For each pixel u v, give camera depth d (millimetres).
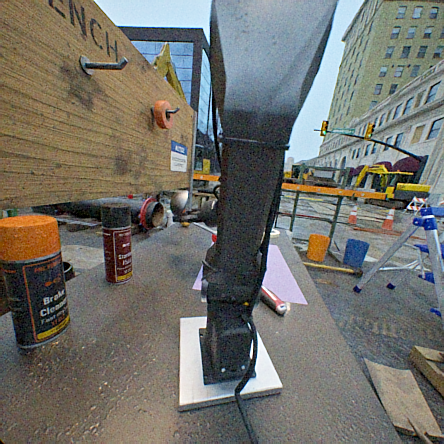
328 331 383
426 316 1835
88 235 2990
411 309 1918
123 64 397
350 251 2819
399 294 2176
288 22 117
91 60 426
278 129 131
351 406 257
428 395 1117
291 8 116
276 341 347
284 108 124
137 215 3172
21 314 277
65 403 230
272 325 385
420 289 2345
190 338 320
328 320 415
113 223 426
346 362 319
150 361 287
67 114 389
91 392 242
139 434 209
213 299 261
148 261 600
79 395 238
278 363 305
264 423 229
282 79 122
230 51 121
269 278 571
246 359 256
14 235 248
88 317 357
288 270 634
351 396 269
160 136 755
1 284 780
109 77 478
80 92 410
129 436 207
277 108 124
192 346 305
